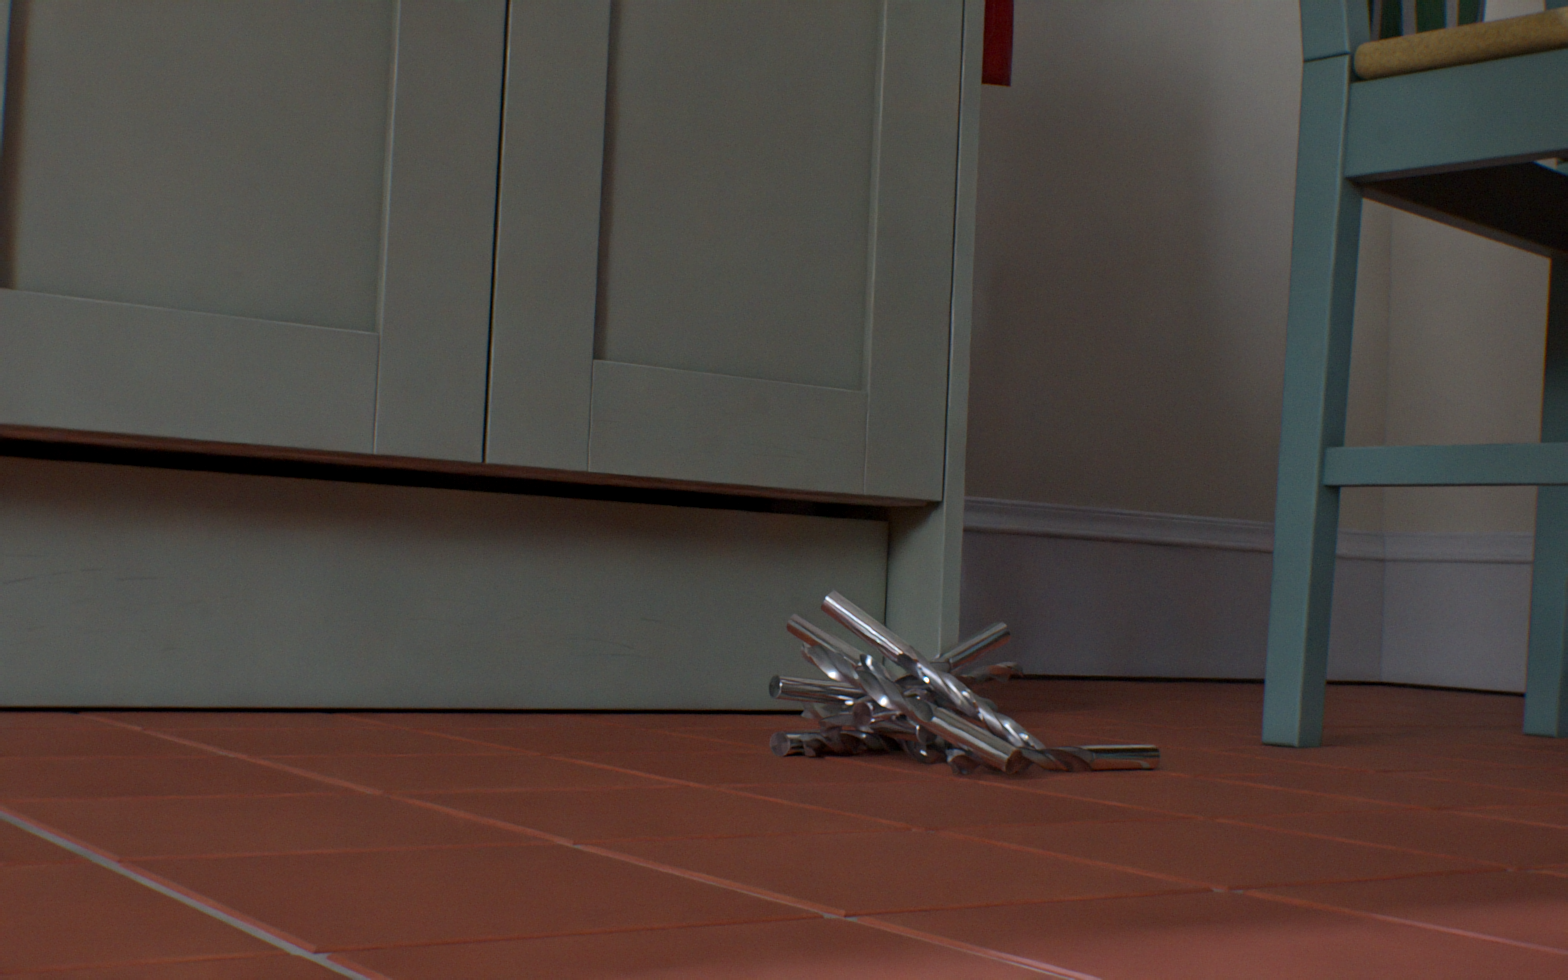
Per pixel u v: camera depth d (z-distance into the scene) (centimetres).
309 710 123.7
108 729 102.9
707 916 53.2
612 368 126.3
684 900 55.7
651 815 75.9
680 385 129.2
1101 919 55.9
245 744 98.1
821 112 137.0
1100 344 234.8
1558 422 158.8
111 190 109.3
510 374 122.2
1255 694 214.3
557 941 48.5
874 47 139.7
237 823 67.9
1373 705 200.9
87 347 107.6
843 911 55.2
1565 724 158.4
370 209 117.9
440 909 52.4
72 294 108.0
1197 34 244.9
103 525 113.9
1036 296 229.1
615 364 126.5
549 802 78.8
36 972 42.7
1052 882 62.9
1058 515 228.5
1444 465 125.9
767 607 140.2
